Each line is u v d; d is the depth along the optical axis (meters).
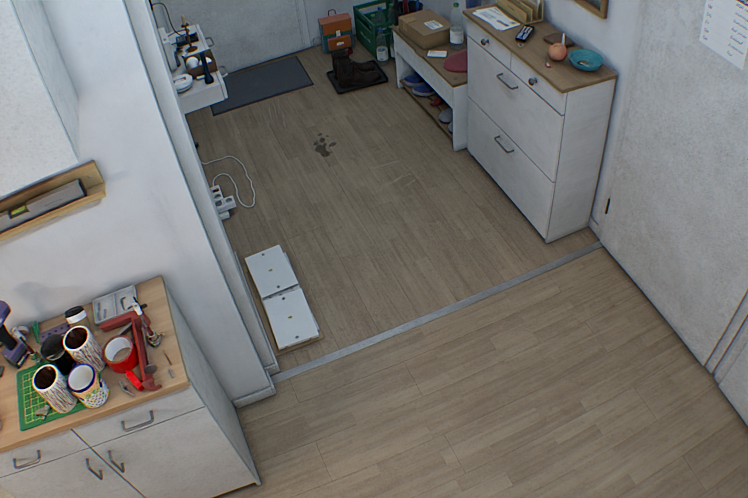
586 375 2.471
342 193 3.342
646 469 2.152
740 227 1.941
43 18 1.139
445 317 2.744
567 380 2.467
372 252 3.040
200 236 1.835
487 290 2.819
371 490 2.238
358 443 2.376
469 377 2.530
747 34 1.574
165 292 1.823
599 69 2.363
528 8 2.614
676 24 1.871
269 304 2.815
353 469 2.303
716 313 2.222
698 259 2.240
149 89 1.438
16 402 1.583
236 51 4.228
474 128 3.235
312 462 2.336
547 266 2.878
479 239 3.033
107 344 1.641
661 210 2.377
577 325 2.642
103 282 1.792
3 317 1.568
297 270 3.006
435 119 3.611
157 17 3.801
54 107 1.072
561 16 2.562
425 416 2.430
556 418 2.358
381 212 3.218
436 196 3.262
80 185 1.477
